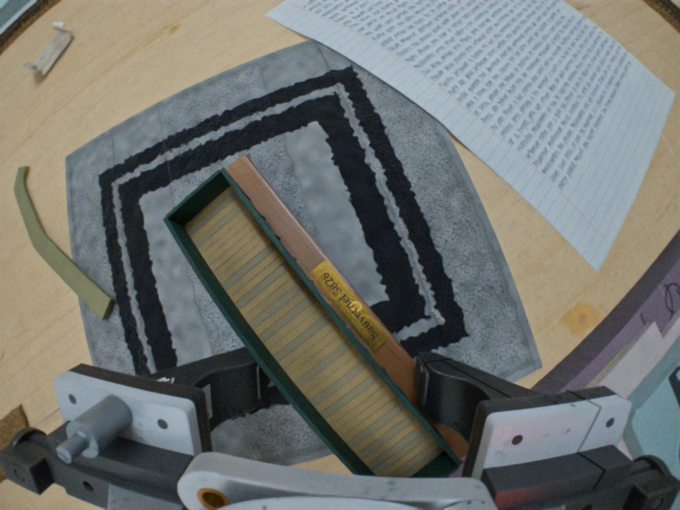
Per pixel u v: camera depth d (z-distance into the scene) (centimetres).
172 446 5.7
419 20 18.5
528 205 16.1
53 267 16.0
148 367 15.0
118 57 19.5
